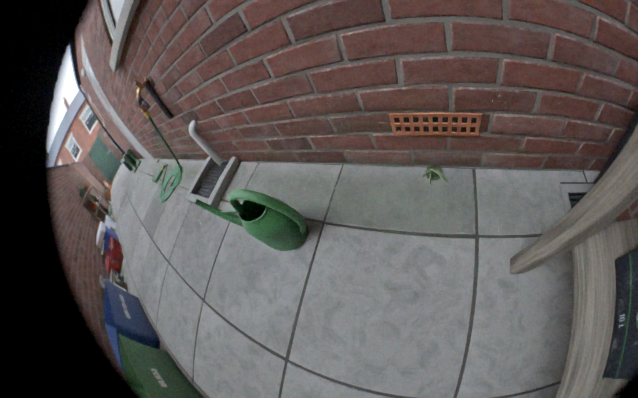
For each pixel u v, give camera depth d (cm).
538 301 34.5
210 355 35.1
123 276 56.8
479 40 32.6
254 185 80.1
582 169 50.4
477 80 39.8
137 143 139.4
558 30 24.2
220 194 79.8
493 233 49.4
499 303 38.0
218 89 54.7
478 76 38.9
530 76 34.6
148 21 27.0
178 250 66.7
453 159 62.4
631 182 9.1
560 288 33.8
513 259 41.2
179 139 92.6
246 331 43.0
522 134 47.6
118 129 131.4
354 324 42.9
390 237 56.0
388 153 66.1
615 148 34.3
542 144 48.0
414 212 59.1
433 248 51.4
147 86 51.8
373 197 65.0
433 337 37.3
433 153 62.2
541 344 26.7
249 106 59.8
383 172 70.0
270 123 65.2
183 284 54.5
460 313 39.5
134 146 154.0
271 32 37.8
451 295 42.9
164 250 68.2
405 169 68.8
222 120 68.2
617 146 33.0
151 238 76.4
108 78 46.8
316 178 74.8
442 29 33.0
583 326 13.3
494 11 26.9
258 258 59.0
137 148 157.2
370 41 37.9
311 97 53.2
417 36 35.3
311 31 37.3
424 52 37.8
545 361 22.8
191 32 35.6
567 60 27.7
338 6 32.3
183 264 61.3
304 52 41.8
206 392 22.1
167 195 95.0
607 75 24.4
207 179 90.6
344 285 49.9
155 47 37.3
